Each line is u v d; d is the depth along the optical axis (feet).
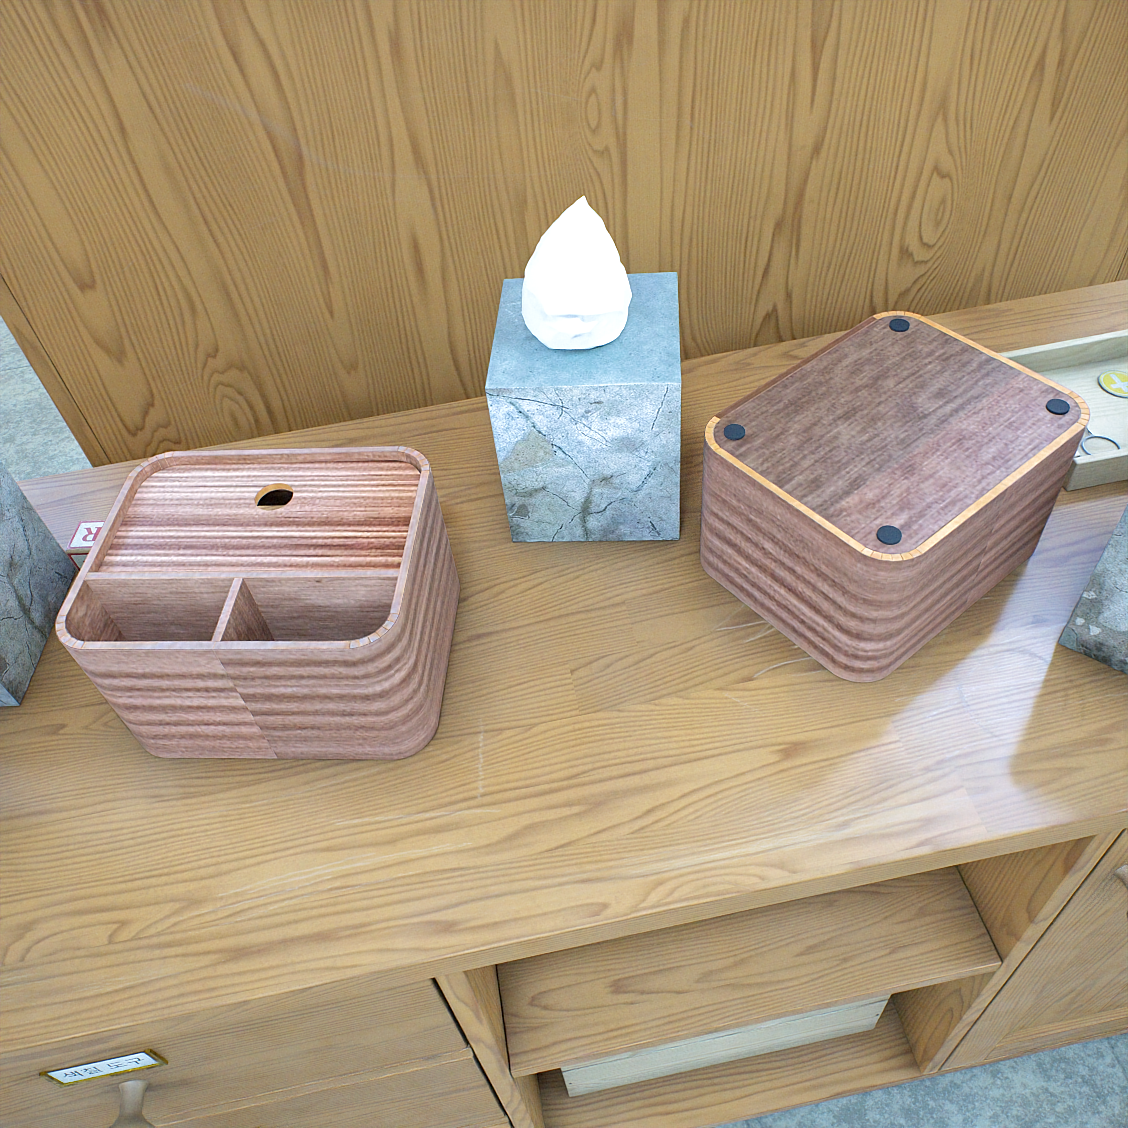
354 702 1.934
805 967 2.732
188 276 3.024
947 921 2.783
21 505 2.344
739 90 2.906
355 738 2.040
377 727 2.001
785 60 2.865
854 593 1.938
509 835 1.968
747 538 2.145
